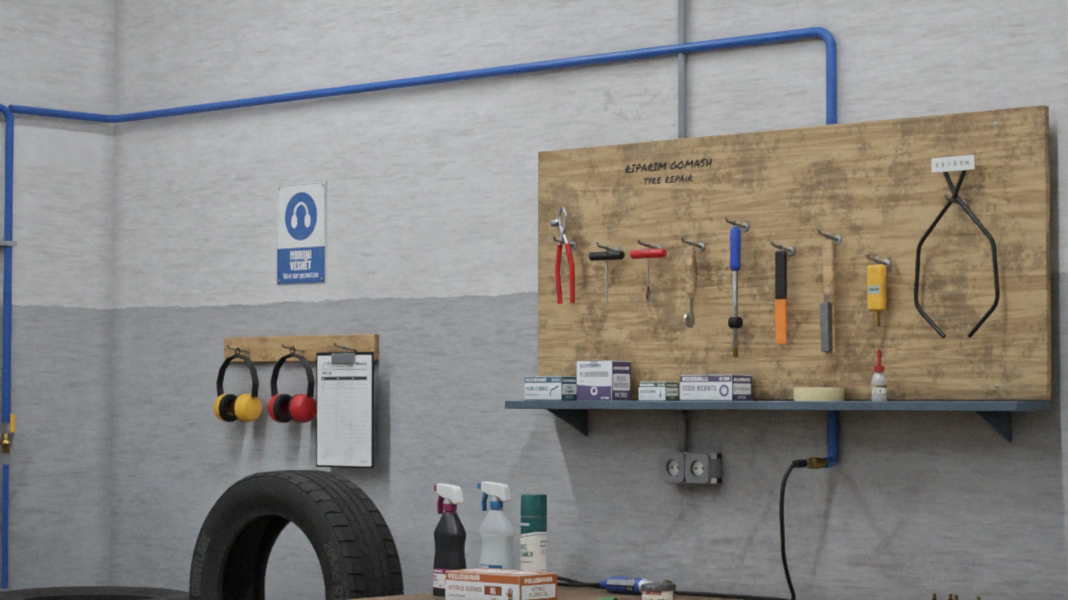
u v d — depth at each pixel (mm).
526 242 6036
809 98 5457
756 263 5481
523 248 6042
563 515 5920
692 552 5641
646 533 5738
